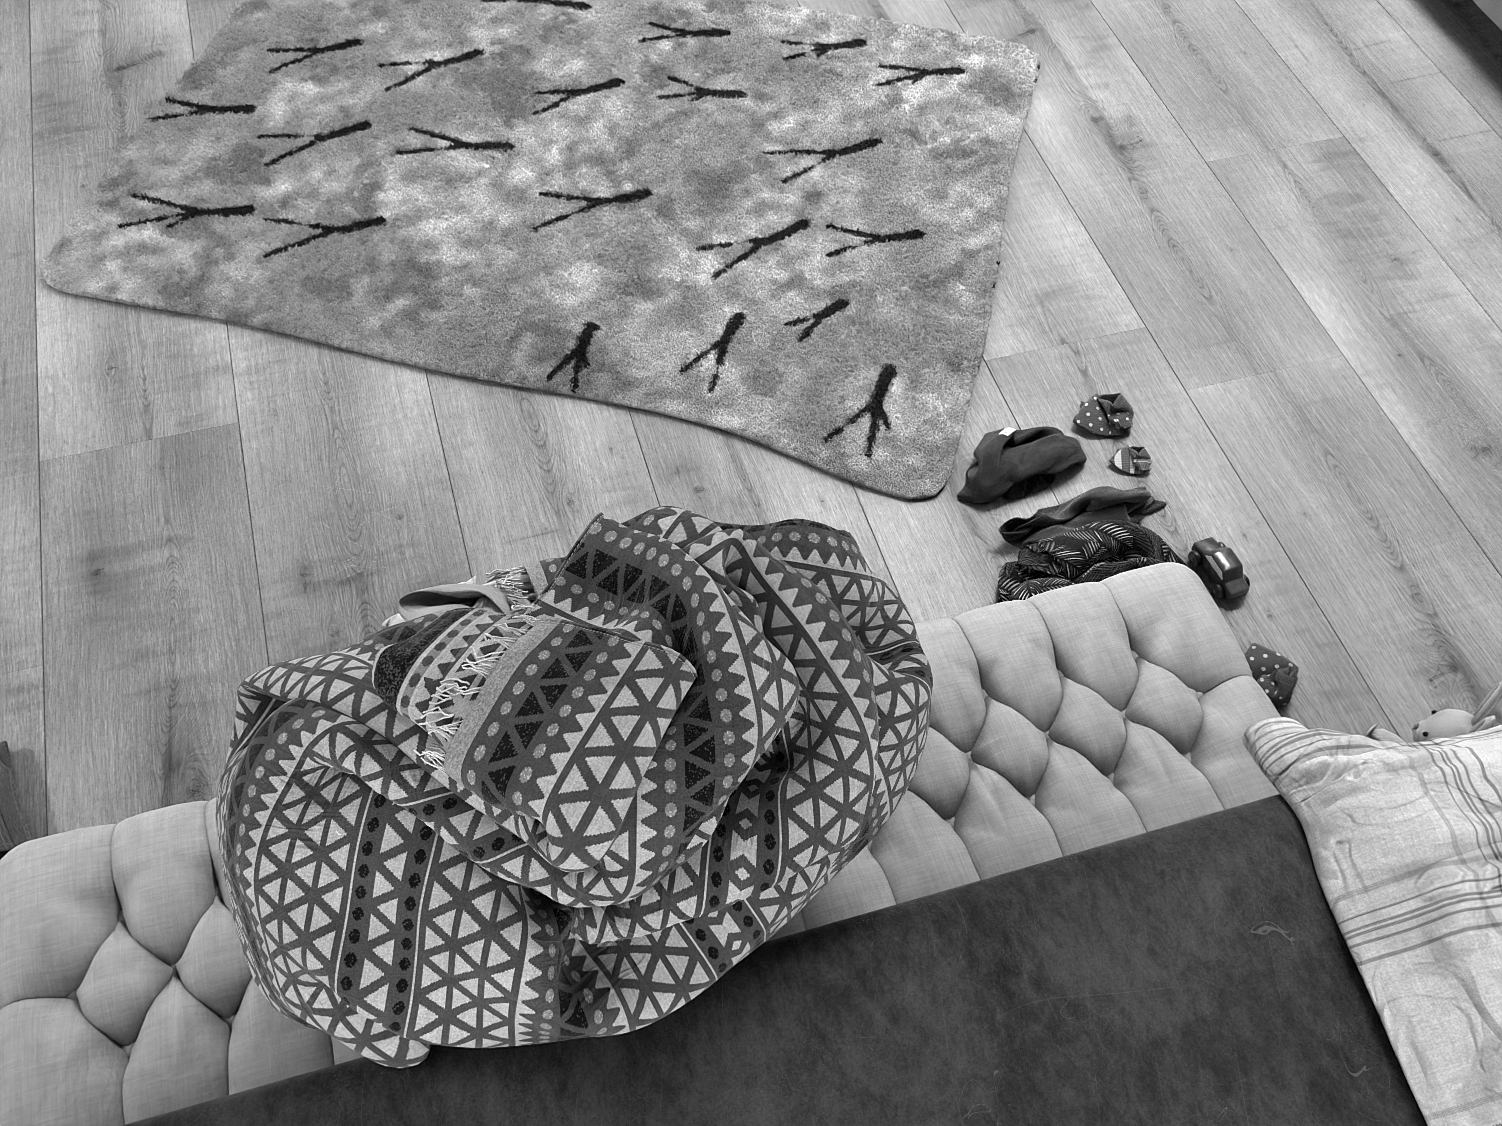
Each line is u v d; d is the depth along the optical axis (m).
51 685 2.050
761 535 1.268
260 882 1.096
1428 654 2.163
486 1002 1.095
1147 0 3.105
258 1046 1.391
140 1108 1.357
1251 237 2.682
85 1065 1.381
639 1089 1.183
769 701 1.062
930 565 2.225
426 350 2.432
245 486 2.265
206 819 1.532
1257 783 1.594
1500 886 1.255
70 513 2.223
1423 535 2.292
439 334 2.454
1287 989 1.262
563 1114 1.174
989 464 2.278
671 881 1.105
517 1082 1.186
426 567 2.189
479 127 2.765
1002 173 2.746
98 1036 1.404
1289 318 2.563
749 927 1.172
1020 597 2.119
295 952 1.088
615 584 1.139
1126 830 1.557
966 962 1.258
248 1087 1.371
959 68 2.925
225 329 2.456
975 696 1.647
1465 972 1.220
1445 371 2.501
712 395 2.393
